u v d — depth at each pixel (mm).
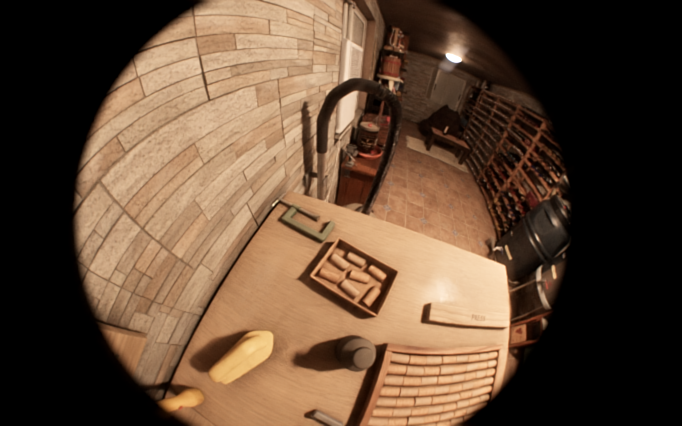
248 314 301
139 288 140
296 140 498
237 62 180
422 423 118
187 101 147
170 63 88
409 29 1013
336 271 371
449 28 559
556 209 429
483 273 348
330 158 940
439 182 2041
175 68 99
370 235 437
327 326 297
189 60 109
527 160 1012
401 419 139
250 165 345
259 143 346
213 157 242
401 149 2555
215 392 172
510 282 966
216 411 139
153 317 162
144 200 141
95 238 70
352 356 192
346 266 366
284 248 407
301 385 214
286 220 442
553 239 449
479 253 1320
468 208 1746
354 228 450
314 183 829
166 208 180
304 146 567
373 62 1108
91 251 63
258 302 320
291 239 424
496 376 129
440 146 2914
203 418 114
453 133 2755
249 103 260
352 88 359
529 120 737
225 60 158
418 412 141
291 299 330
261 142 351
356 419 160
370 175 1153
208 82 157
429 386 184
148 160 130
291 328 291
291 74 325
